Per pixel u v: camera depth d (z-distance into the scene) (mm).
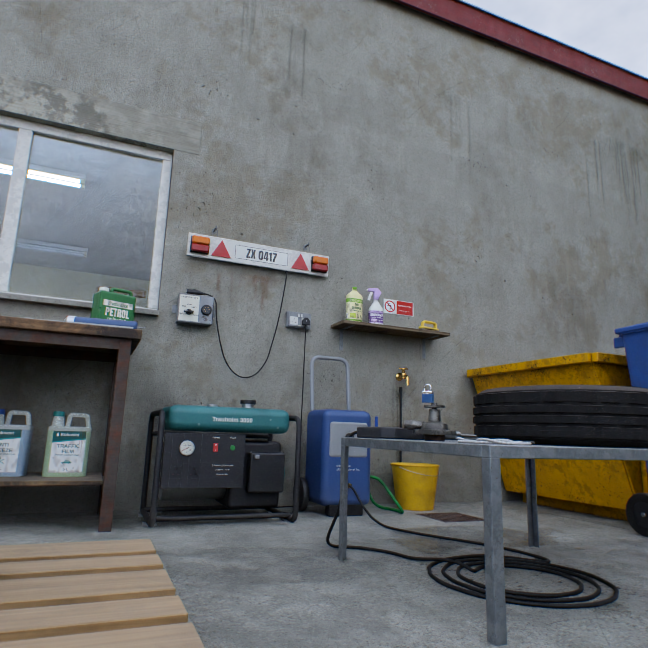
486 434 1639
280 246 3381
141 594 953
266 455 2558
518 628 1233
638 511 2527
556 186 4512
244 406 2641
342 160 3688
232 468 2444
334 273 3503
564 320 4267
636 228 4839
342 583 1553
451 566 1798
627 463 2790
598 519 2986
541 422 1483
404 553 1971
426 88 4120
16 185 2875
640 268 4760
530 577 1690
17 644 708
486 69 4426
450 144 4115
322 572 1667
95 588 960
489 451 1208
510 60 4564
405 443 1533
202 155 3280
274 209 3411
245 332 3187
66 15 3098
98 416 2786
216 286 3166
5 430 2318
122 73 3170
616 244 4688
